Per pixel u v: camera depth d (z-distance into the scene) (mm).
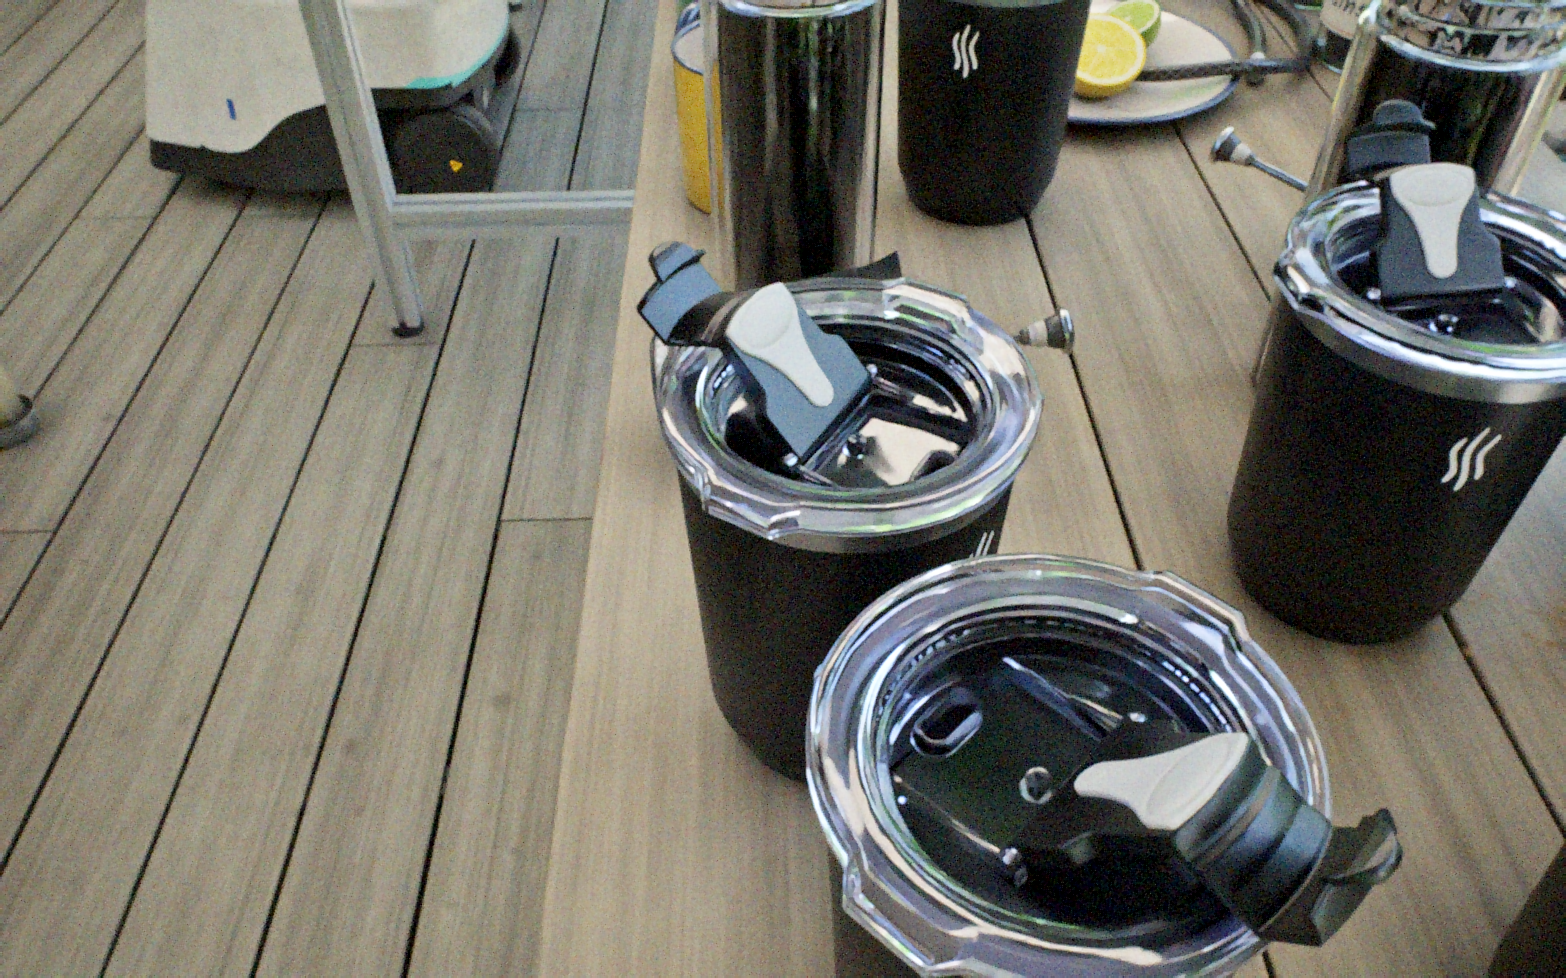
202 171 2207
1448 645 459
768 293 349
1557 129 2222
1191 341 599
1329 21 812
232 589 1562
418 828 1310
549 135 2459
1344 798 410
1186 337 601
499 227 1832
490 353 1927
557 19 2882
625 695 442
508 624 1519
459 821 1316
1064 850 240
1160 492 520
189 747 1389
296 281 2075
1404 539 408
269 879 1267
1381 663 452
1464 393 364
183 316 2000
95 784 1350
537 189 2301
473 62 2143
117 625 1520
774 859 394
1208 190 712
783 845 397
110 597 1552
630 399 565
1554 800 410
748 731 397
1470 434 373
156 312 2009
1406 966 368
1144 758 251
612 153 2405
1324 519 418
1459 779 416
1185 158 734
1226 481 525
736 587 346
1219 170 723
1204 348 594
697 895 385
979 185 651
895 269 487
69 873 1272
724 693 397
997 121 624
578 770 418
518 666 1471
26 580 1579
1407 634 456
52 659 1478
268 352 1929
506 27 2321
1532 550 495
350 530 1639
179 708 1425
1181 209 690
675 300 356
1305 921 216
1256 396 442
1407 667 451
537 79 2646
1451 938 374
